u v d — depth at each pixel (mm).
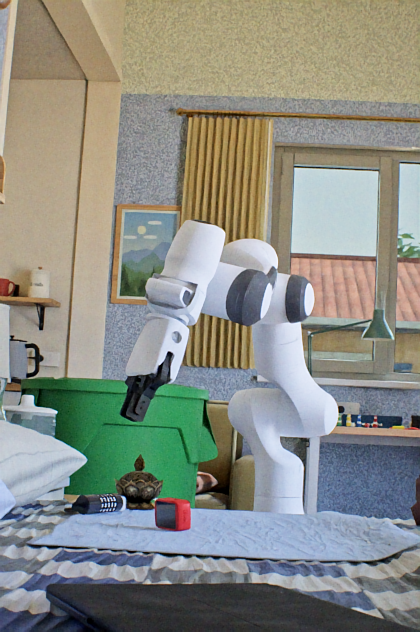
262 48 5386
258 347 2383
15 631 747
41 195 5388
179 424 3728
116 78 5355
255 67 5376
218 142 5298
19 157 5420
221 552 1268
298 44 5373
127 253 5313
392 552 1258
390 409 5138
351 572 1170
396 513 5079
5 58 3276
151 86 5406
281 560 1238
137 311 5283
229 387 5207
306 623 746
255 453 2448
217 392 5210
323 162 5351
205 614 764
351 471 5118
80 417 3626
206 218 5267
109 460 3620
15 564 1088
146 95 5403
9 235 5378
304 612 792
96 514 1687
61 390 3662
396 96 5305
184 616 752
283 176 5358
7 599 857
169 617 744
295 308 2223
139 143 5377
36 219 5376
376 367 5219
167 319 1765
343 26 5367
